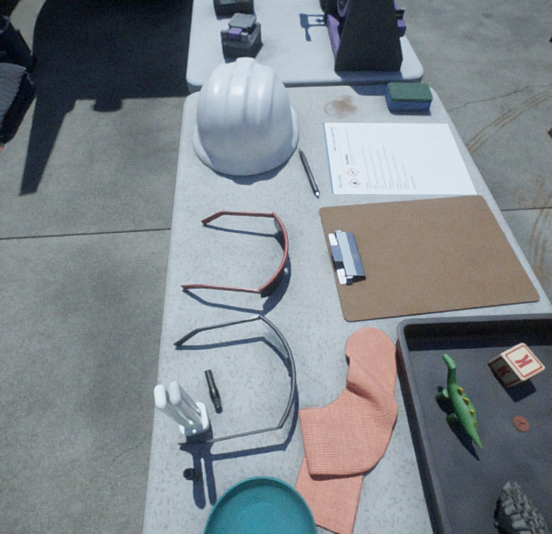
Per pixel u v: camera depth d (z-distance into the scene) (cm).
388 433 46.3
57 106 203.1
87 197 166.6
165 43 241.4
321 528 41.4
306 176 71.7
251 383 50.0
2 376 122.7
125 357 126.6
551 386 49.9
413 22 261.3
